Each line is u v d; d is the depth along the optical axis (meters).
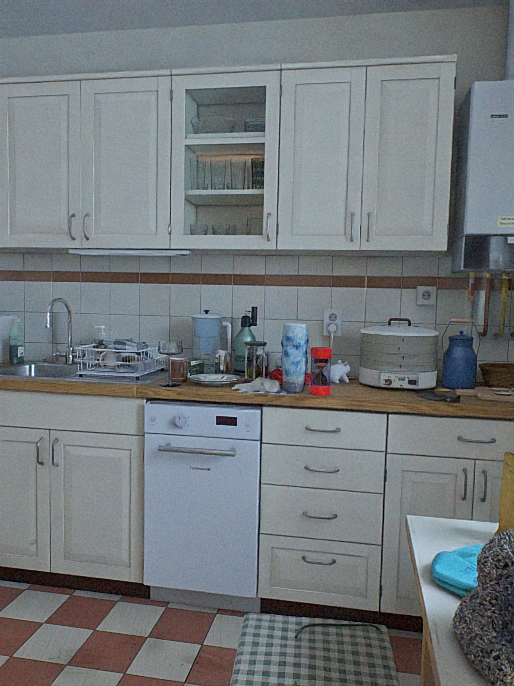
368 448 2.037
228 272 2.669
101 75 2.373
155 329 2.755
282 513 2.113
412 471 2.020
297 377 2.081
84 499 2.259
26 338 2.885
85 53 2.725
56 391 2.217
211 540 2.150
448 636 0.824
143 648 1.992
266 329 2.656
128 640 2.036
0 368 2.552
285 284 2.624
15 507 2.319
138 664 1.906
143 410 2.183
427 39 2.443
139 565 2.235
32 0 2.427
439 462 1.995
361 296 2.565
